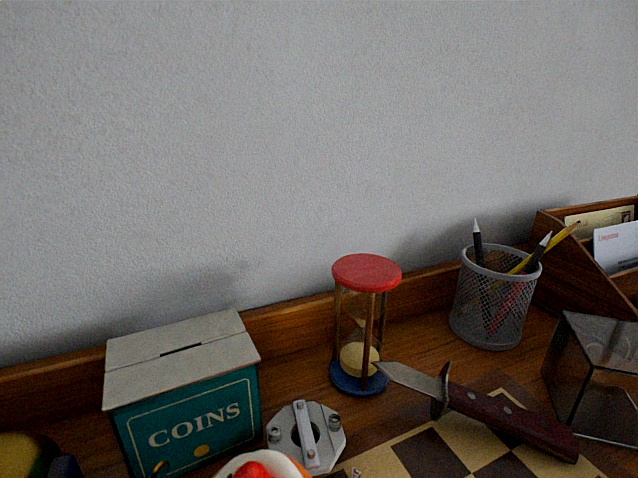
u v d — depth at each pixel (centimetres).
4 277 25.3
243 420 25.9
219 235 31.3
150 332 27.0
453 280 44.6
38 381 27.1
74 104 23.4
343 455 26.9
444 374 30.4
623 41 45.1
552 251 42.7
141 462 22.9
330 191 34.4
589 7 40.3
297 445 27.6
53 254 26.2
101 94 23.9
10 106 22.0
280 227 33.6
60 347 28.8
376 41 30.8
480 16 34.4
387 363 31.1
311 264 36.7
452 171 40.4
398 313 42.4
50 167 24.1
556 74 41.9
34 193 24.3
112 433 28.3
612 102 48.8
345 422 29.7
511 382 33.7
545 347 38.5
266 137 29.8
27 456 21.6
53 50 21.9
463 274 42.4
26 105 22.3
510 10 35.7
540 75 40.8
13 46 21.0
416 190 39.1
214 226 30.8
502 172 44.1
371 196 36.8
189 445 24.3
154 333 26.9
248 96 28.0
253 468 18.5
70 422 29.2
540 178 47.9
